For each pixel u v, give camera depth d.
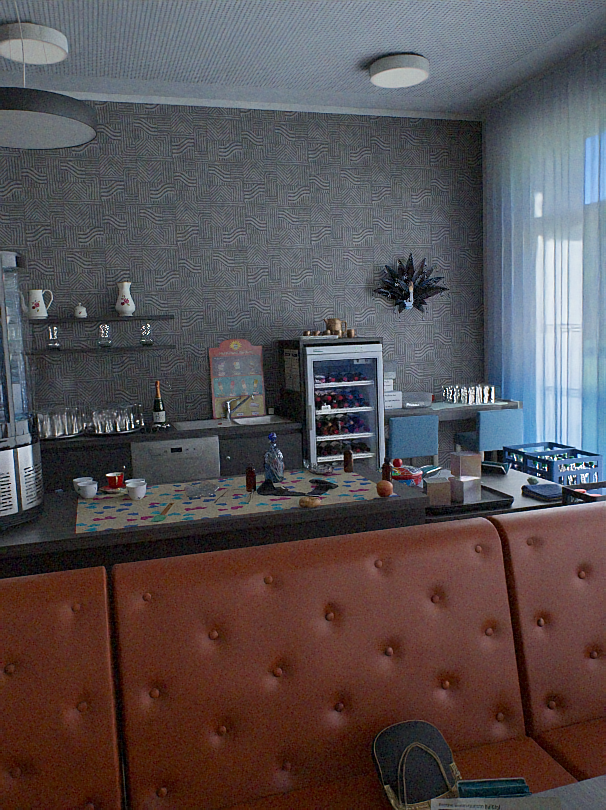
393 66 4.436
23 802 1.558
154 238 5.177
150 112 5.087
